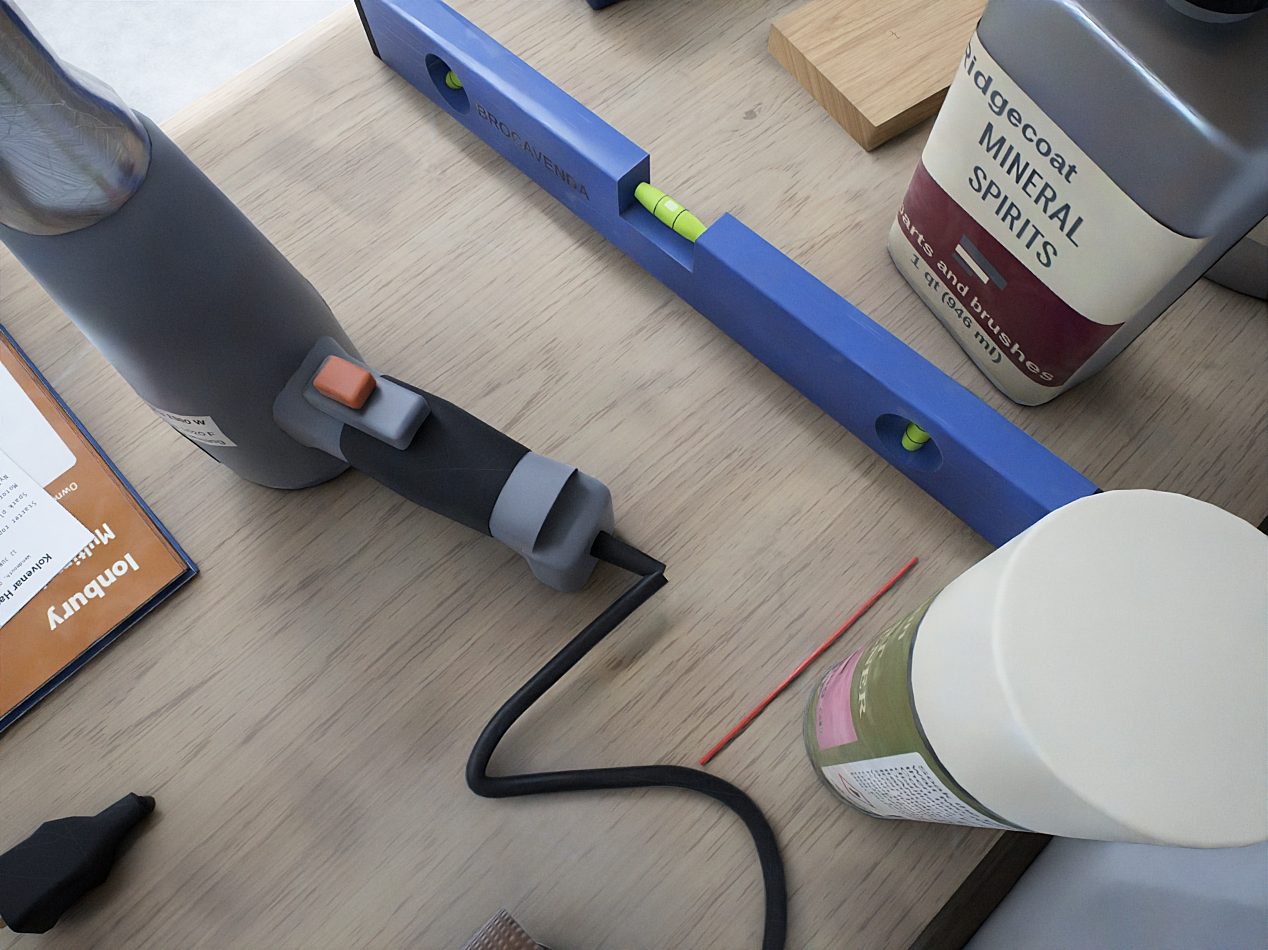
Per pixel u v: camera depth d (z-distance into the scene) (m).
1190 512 0.157
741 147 0.443
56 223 0.220
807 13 0.452
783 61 0.460
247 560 0.365
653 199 0.377
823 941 0.308
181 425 0.308
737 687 0.341
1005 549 0.165
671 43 0.471
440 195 0.435
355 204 0.434
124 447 0.386
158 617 0.356
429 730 0.337
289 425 0.316
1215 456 0.374
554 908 0.313
